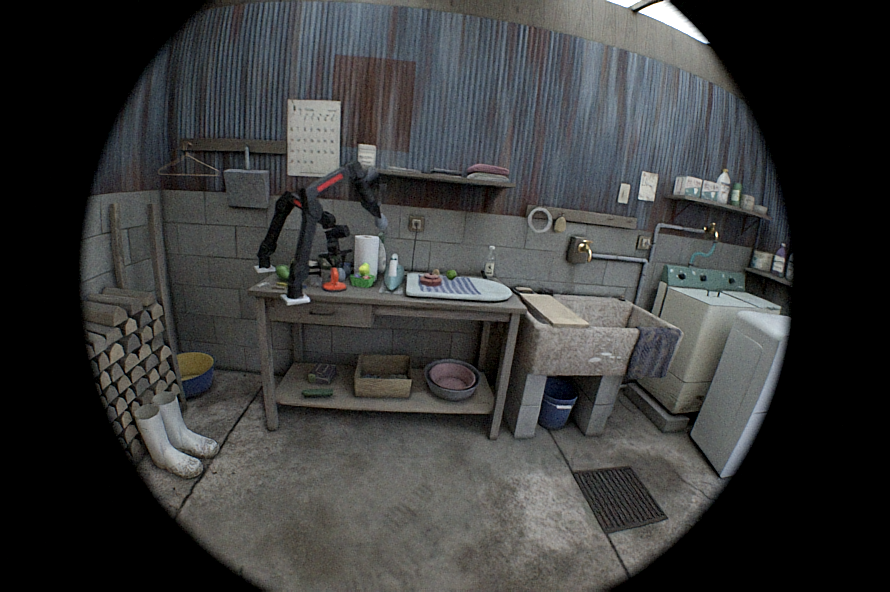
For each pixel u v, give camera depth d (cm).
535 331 149.5
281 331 199.2
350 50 161.0
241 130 166.8
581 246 191.2
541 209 186.3
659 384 192.6
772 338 121.6
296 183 177.3
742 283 201.1
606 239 199.9
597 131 182.3
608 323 197.7
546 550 108.8
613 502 130.5
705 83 176.9
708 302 163.5
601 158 186.8
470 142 178.6
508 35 164.5
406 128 174.0
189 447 129.6
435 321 205.5
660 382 192.0
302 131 169.3
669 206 197.3
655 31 168.0
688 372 171.5
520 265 200.0
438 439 166.5
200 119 162.5
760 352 128.4
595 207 194.2
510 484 140.7
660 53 172.0
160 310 138.3
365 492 129.8
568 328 149.8
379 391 170.0
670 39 169.5
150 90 143.7
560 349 152.1
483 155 181.5
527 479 144.1
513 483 141.4
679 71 174.2
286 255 186.9
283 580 87.2
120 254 134.6
